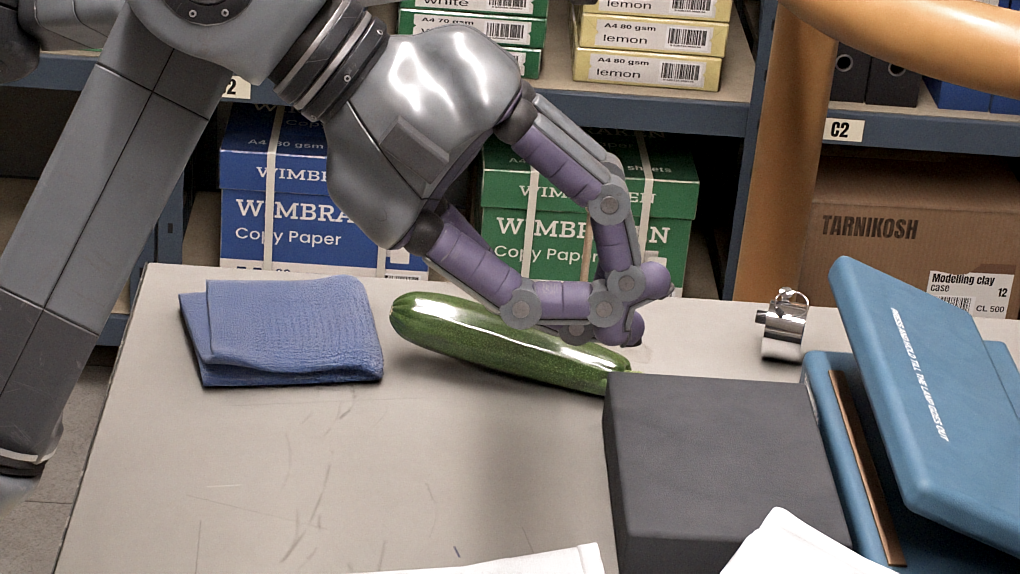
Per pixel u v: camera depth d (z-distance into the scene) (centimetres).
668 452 149.2
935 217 319.7
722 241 364.0
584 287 105.1
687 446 150.1
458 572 130.7
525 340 163.4
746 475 147.3
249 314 167.6
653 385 157.6
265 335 164.8
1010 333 180.3
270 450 153.7
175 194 312.4
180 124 109.1
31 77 304.2
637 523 140.7
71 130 108.8
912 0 200.4
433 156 100.0
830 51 255.6
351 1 103.0
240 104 329.1
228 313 167.2
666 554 140.5
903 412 139.9
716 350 173.2
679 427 152.4
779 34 255.9
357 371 163.4
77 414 322.7
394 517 147.2
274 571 140.2
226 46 100.4
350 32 102.0
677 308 179.3
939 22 198.3
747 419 154.2
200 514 145.5
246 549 142.3
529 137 102.1
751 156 311.4
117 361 163.7
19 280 110.4
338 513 147.1
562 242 321.0
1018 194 326.1
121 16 107.7
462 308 164.0
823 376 161.4
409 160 100.0
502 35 307.9
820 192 320.6
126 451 152.0
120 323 322.1
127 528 143.3
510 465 154.6
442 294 165.2
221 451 153.0
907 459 135.2
